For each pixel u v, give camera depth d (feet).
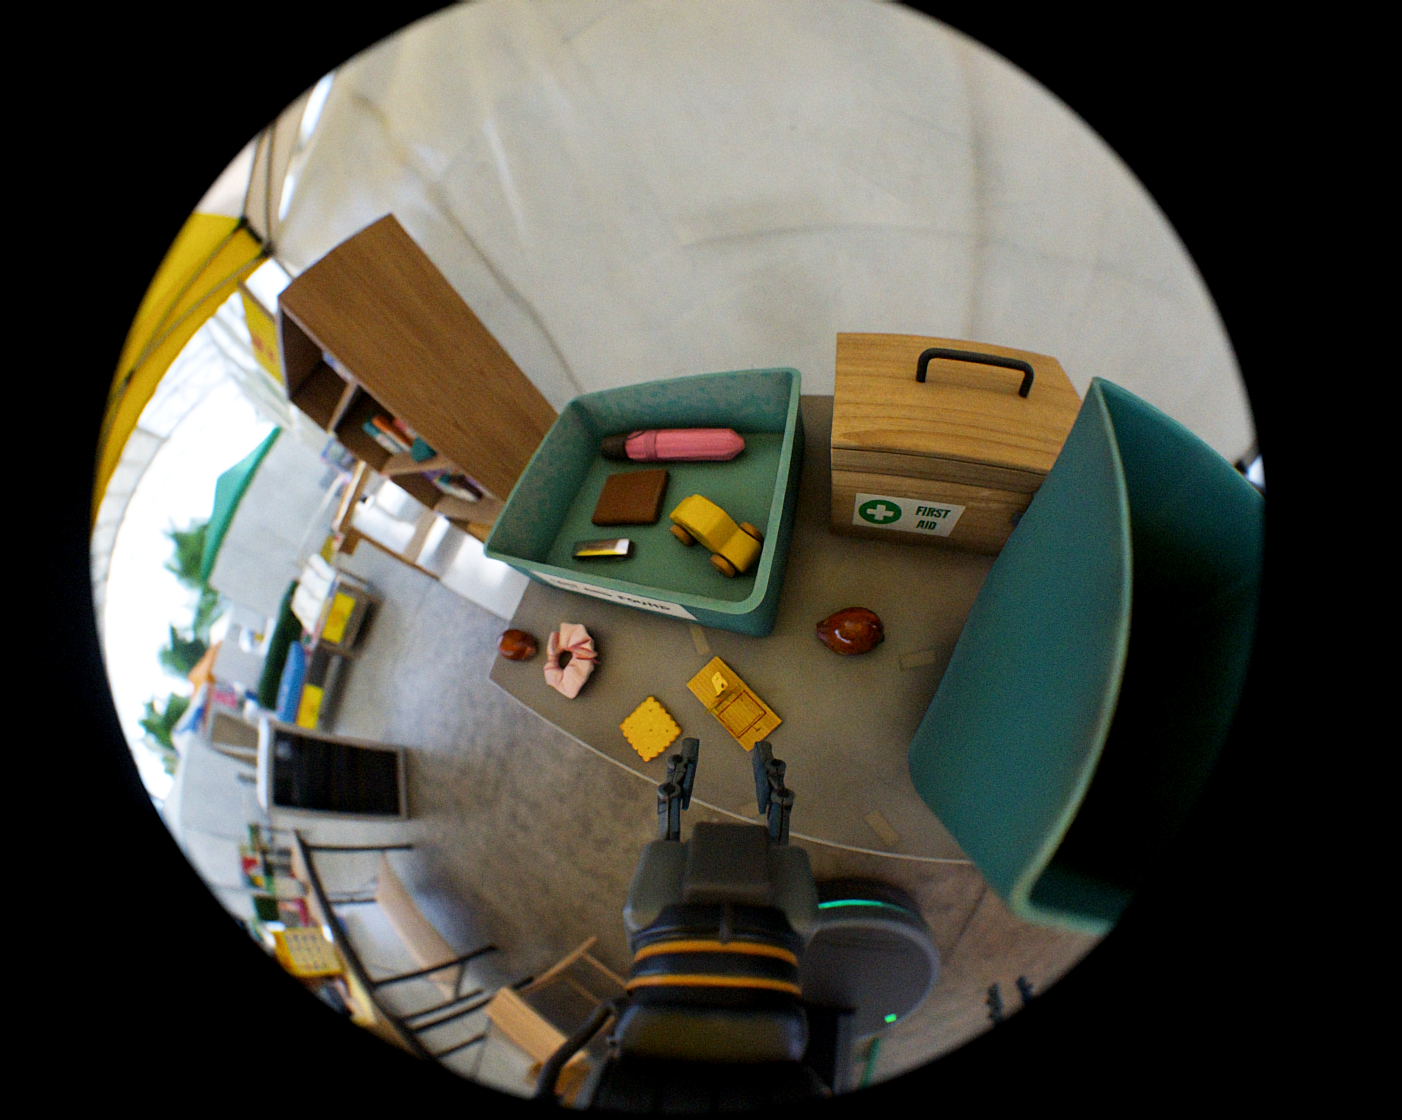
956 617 0.879
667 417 1.655
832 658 1.001
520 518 1.516
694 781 0.954
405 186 1.020
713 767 0.960
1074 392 0.523
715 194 1.149
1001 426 0.611
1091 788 0.234
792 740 0.918
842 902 1.376
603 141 0.920
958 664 0.583
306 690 5.060
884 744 0.796
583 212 1.464
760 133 0.773
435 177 1.017
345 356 1.156
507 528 1.453
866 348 0.927
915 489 0.816
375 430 2.869
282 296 0.651
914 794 0.672
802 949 0.185
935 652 0.862
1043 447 0.531
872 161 0.730
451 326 1.720
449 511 3.968
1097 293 0.520
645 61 0.444
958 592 0.911
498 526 1.407
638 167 1.086
